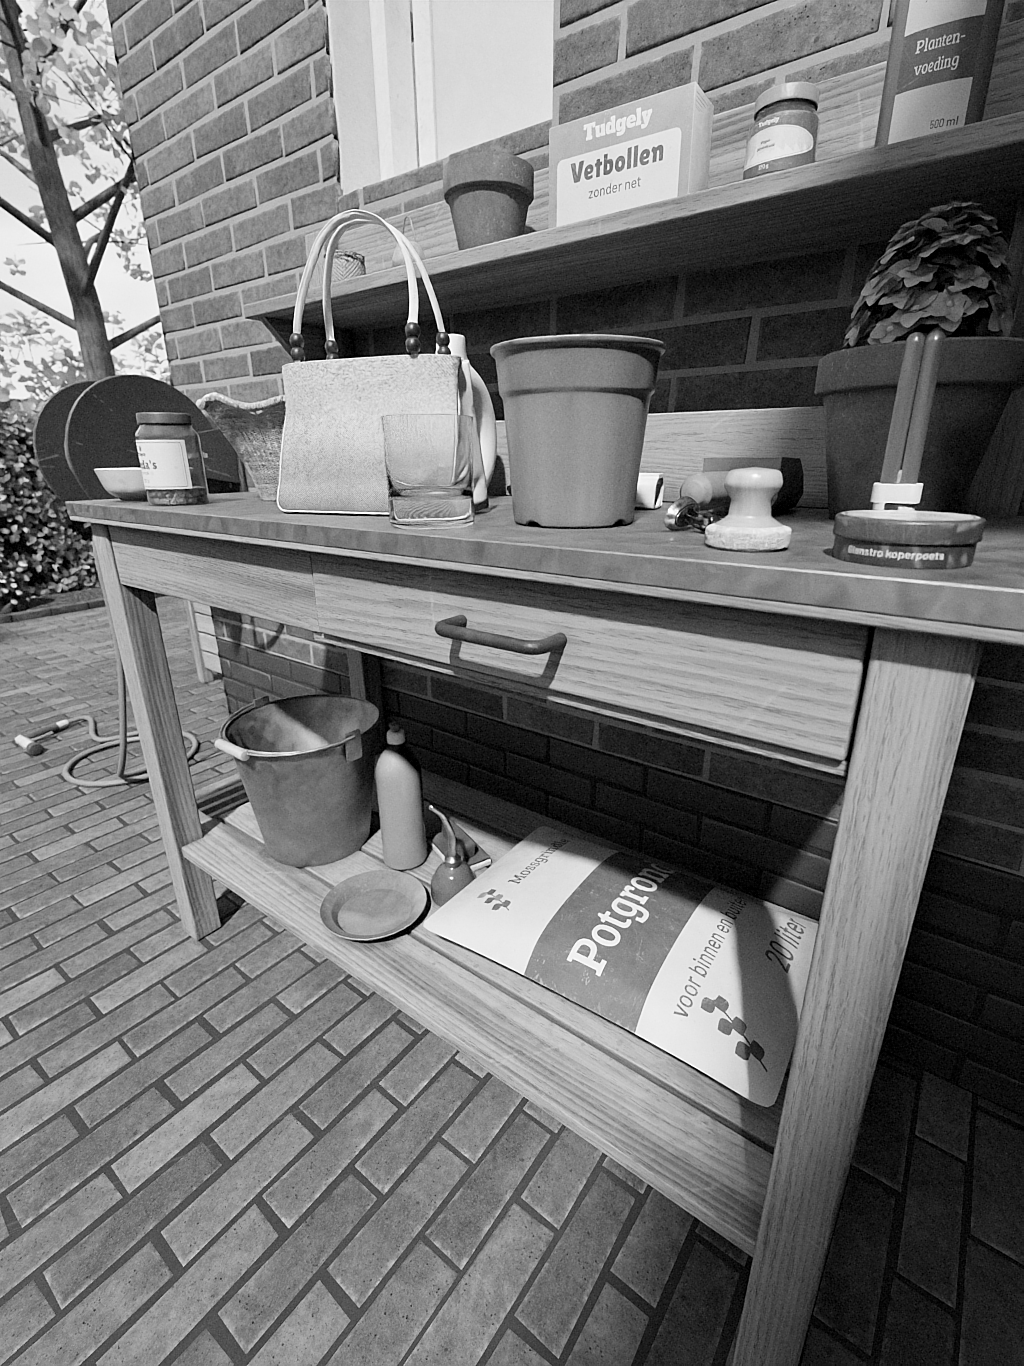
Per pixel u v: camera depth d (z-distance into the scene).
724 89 0.803
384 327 1.242
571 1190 0.842
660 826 1.175
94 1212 0.821
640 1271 0.758
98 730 2.277
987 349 0.520
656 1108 0.722
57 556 4.451
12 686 2.724
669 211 0.691
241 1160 0.882
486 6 1.142
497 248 0.826
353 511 0.733
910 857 0.407
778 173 0.623
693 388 0.923
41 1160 0.882
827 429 0.634
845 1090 0.482
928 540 0.368
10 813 1.748
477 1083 0.989
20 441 4.161
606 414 0.551
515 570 0.509
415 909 1.013
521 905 0.907
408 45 1.232
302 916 1.027
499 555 0.513
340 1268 0.762
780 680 0.428
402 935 0.985
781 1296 0.581
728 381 0.892
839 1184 0.509
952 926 0.914
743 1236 0.604
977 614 0.333
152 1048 1.051
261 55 1.235
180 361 1.695
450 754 1.473
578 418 0.549
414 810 1.105
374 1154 0.888
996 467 0.697
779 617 0.417
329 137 1.195
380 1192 0.843
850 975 0.454
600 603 0.495
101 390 1.384
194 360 1.656
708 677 0.458
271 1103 0.960
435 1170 0.868
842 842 0.431
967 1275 0.753
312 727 1.290
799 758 0.443
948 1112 0.938
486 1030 0.821
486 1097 0.966
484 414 0.950
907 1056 1.010
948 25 0.570
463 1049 0.808
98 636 3.479
